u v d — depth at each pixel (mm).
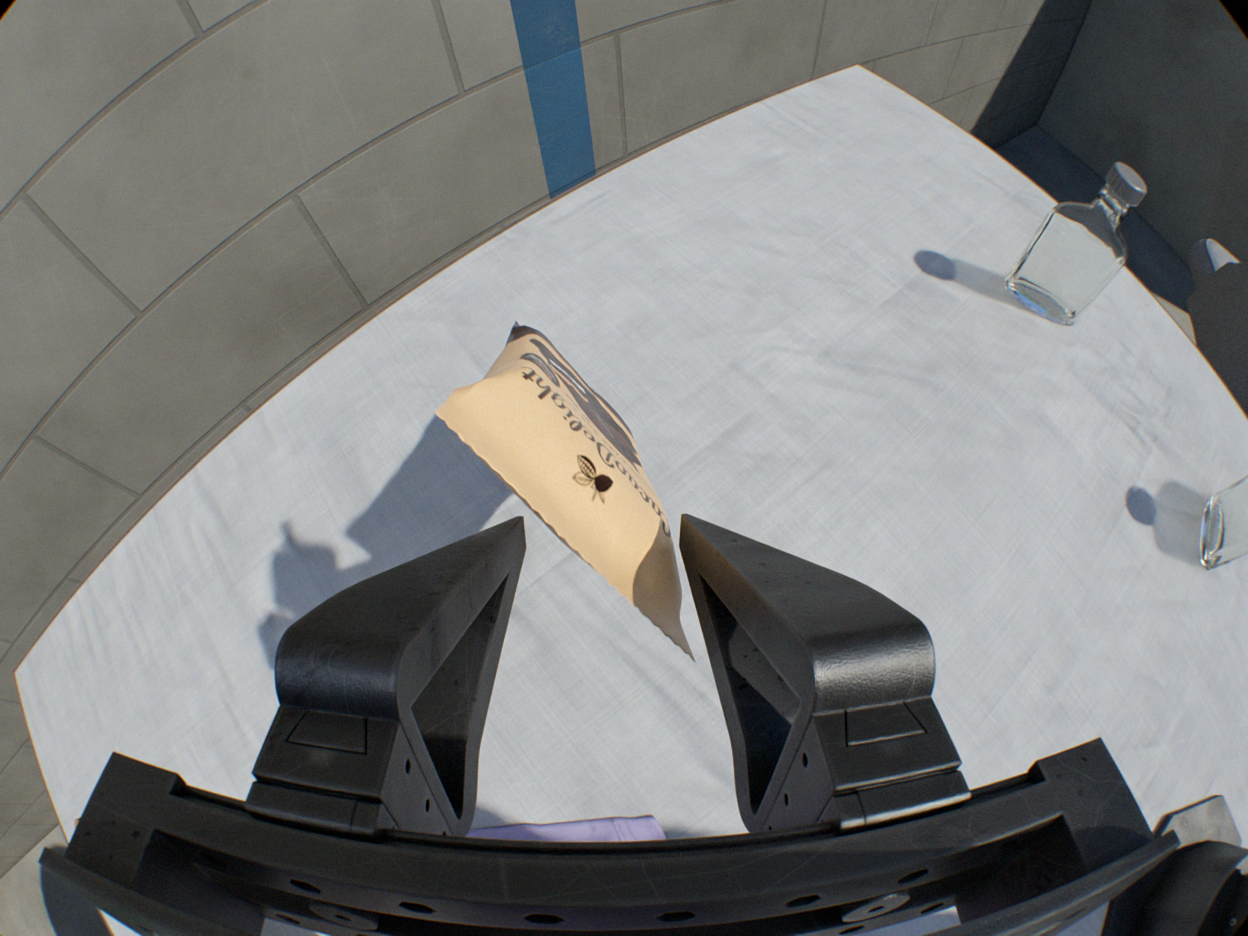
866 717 69
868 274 433
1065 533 343
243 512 390
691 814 302
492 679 116
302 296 565
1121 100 1205
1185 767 259
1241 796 229
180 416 550
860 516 361
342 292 601
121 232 349
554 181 677
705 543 122
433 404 411
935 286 426
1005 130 1485
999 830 52
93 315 379
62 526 494
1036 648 317
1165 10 756
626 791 310
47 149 235
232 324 522
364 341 438
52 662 348
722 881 52
